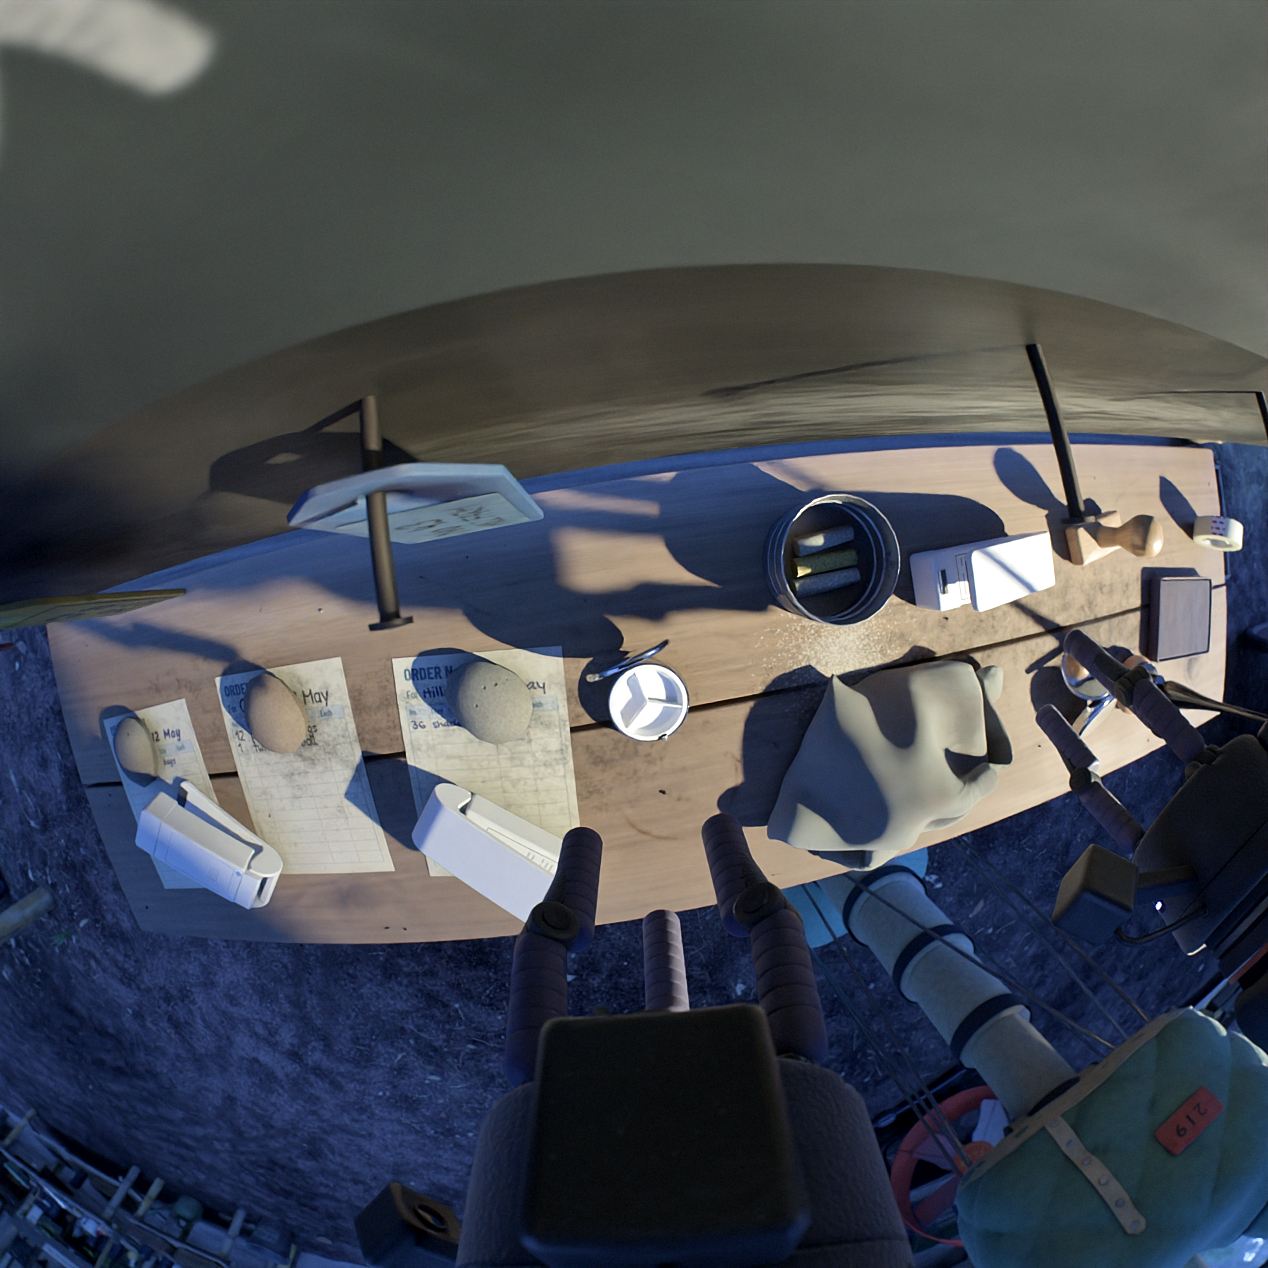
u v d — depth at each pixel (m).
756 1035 0.061
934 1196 1.081
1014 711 0.361
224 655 0.317
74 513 0.086
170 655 0.313
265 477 0.117
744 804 0.352
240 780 0.326
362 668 0.325
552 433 0.143
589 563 0.328
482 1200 0.059
